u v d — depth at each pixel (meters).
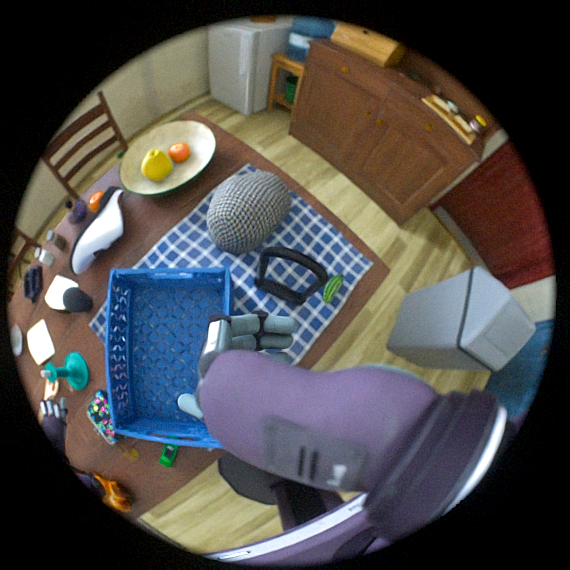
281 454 0.078
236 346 0.177
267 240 0.600
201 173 0.570
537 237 0.969
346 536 0.248
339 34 0.711
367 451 0.063
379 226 1.523
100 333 0.498
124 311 0.520
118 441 0.445
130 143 1.443
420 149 0.968
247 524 1.016
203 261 0.570
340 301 0.591
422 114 0.786
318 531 0.270
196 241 0.578
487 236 1.435
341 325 0.582
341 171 1.557
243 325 0.169
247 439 0.087
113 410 0.364
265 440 0.081
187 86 1.387
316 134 1.425
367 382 0.073
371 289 0.610
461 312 0.824
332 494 0.672
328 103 1.131
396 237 1.525
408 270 1.487
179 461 0.462
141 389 0.481
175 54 0.989
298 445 0.074
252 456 0.090
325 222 0.630
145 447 0.456
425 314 1.101
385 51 0.676
